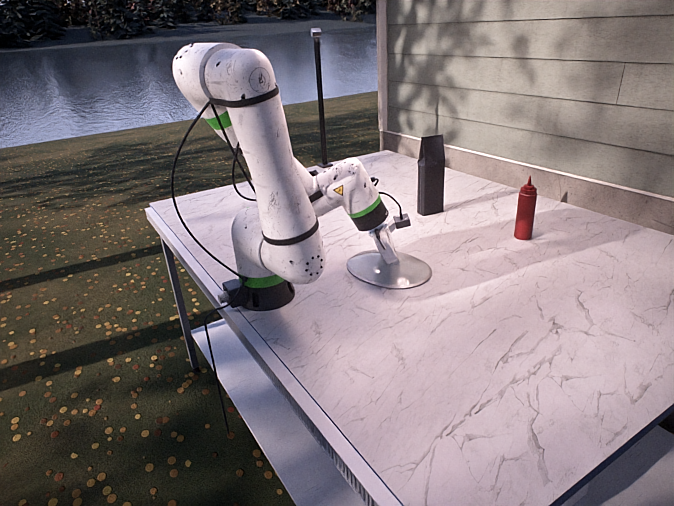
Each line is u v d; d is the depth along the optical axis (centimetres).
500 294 126.6
